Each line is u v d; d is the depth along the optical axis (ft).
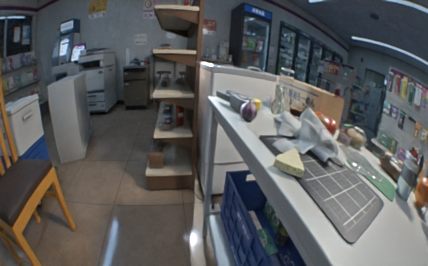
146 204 3.875
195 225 3.554
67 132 4.393
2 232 0.916
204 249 3.063
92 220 3.086
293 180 0.822
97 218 3.176
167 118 4.425
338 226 0.520
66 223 2.744
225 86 3.218
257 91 3.406
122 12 8.930
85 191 3.764
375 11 4.588
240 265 2.032
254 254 1.707
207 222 2.921
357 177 0.846
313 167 0.933
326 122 1.329
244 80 3.254
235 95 1.914
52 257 1.934
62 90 3.875
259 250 1.610
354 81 7.325
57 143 4.231
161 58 10.888
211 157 2.582
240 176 2.768
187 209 3.932
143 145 6.358
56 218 2.721
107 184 4.201
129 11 9.048
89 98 8.354
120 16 8.999
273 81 3.408
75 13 7.703
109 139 6.470
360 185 0.763
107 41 9.388
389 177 0.858
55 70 7.219
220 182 4.117
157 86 4.301
